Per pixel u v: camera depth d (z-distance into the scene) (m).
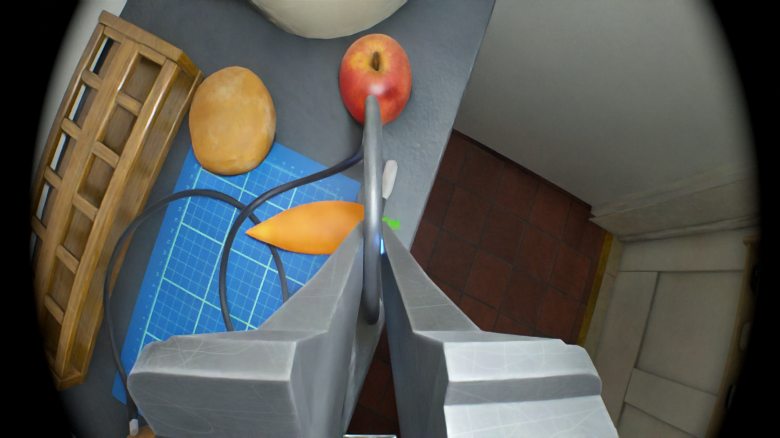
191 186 0.315
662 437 0.786
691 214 0.846
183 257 0.308
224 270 0.303
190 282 0.307
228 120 0.277
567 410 0.051
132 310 0.302
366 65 0.273
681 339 0.845
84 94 0.318
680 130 0.683
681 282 0.913
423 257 1.189
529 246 1.218
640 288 1.068
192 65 0.304
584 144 0.935
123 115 0.309
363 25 0.323
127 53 0.281
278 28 0.338
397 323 0.092
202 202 0.314
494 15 0.690
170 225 0.310
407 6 0.349
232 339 0.050
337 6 0.268
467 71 0.347
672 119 0.671
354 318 0.108
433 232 1.200
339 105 0.334
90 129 0.272
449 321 0.077
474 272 1.196
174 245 0.309
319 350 0.066
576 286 1.216
